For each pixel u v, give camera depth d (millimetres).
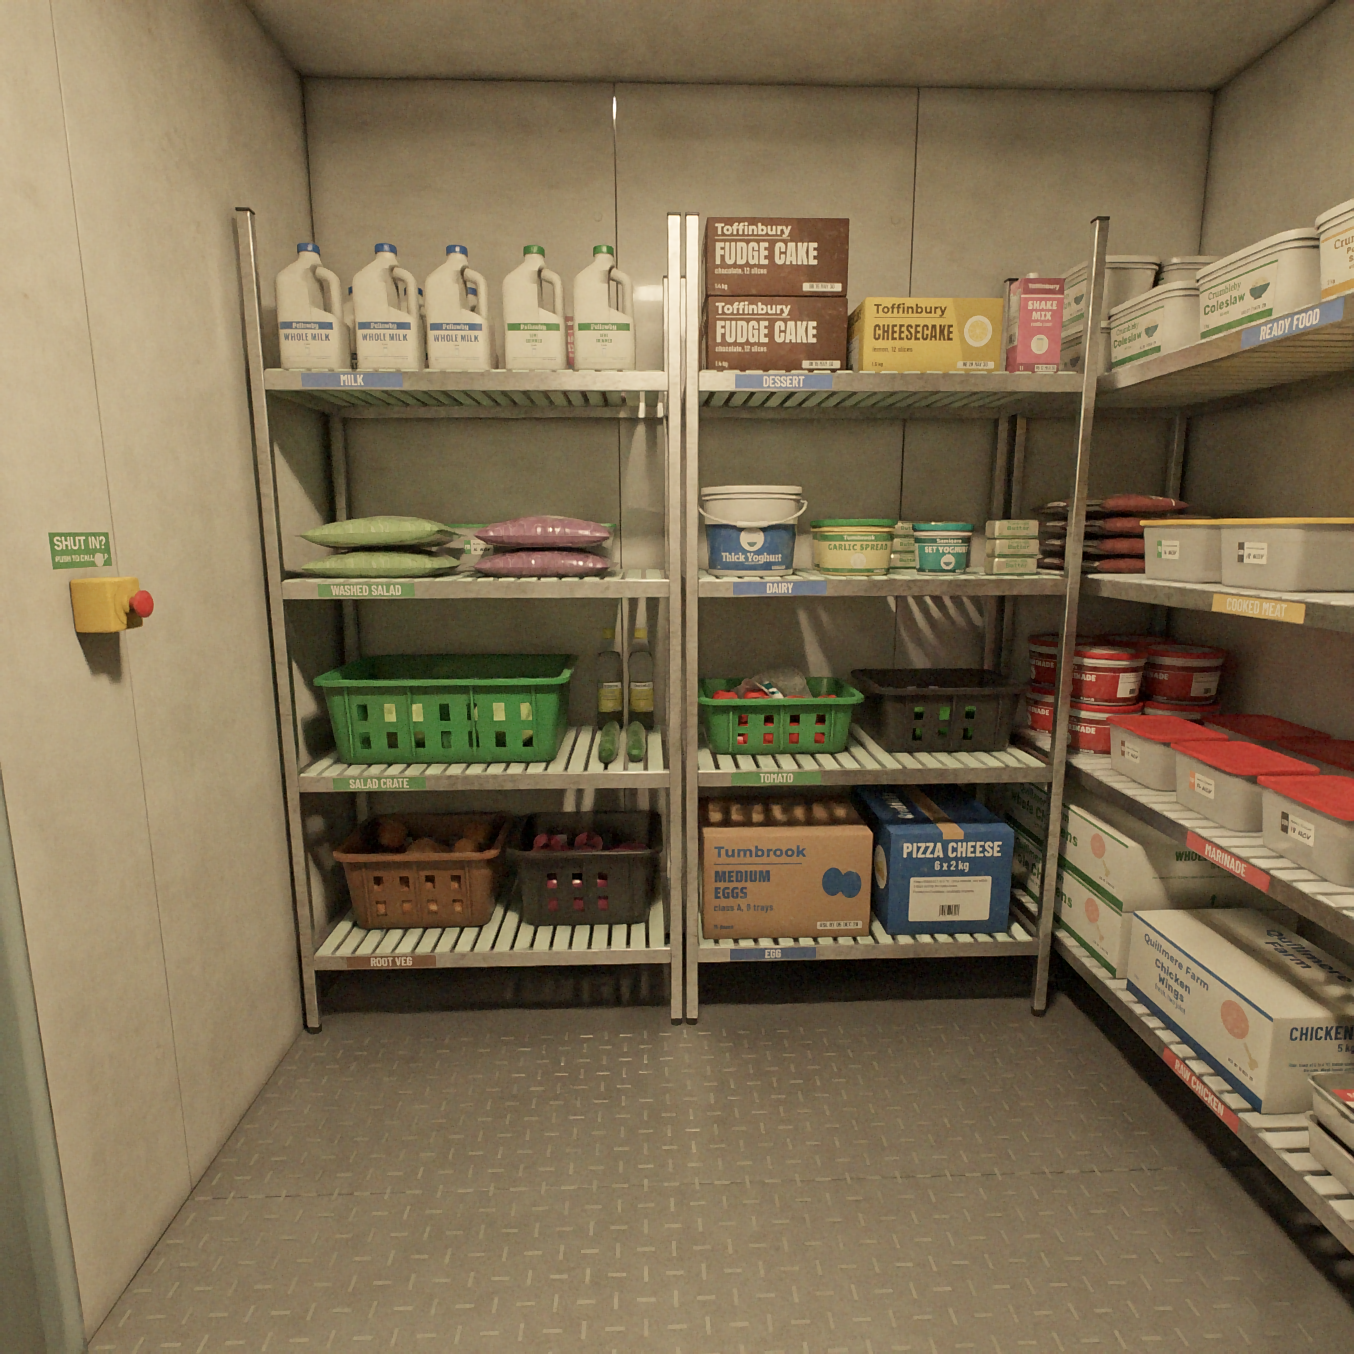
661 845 2005
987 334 1743
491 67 1956
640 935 1982
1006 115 2064
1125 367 1680
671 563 1772
